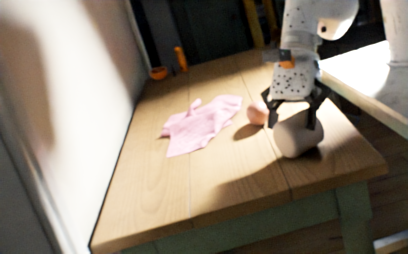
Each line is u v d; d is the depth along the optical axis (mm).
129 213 885
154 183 978
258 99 1305
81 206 868
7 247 691
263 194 828
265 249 1894
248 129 1122
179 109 1400
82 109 1031
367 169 829
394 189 2057
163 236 824
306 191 829
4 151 647
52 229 697
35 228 687
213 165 987
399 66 1149
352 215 896
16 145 654
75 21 1168
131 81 1667
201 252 889
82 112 1025
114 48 1536
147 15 4291
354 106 3021
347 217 896
